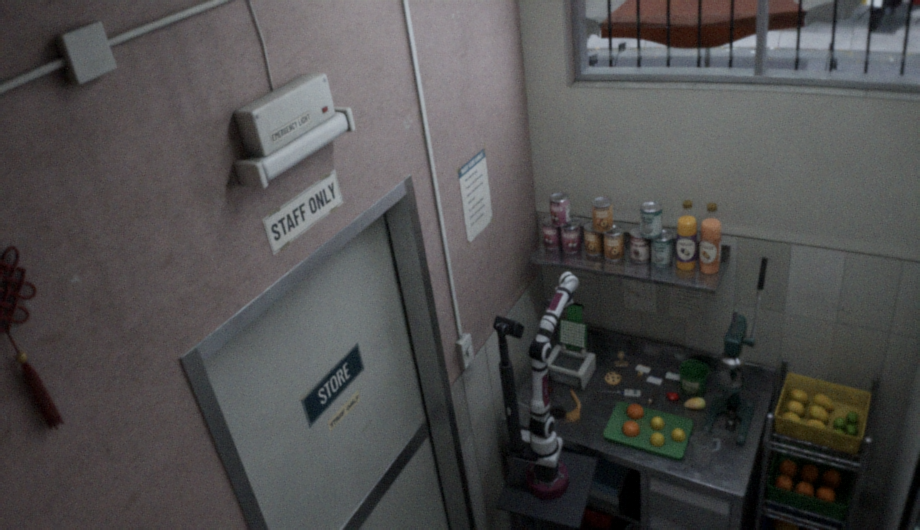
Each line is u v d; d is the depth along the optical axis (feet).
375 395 8.176
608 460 9.167
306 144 5.668
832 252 8.280
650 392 9.906
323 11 6.007
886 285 8.079
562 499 8.672
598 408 9.817
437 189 7.897
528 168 9.979
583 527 10.852
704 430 9.075
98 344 4.649
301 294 6.835
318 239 6.353
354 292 7.548
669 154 8.849
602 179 9.552
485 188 8.945
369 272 7.727
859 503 9.716
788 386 9.171
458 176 8.331
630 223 9.650
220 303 5.491
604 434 9.309
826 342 8.872
